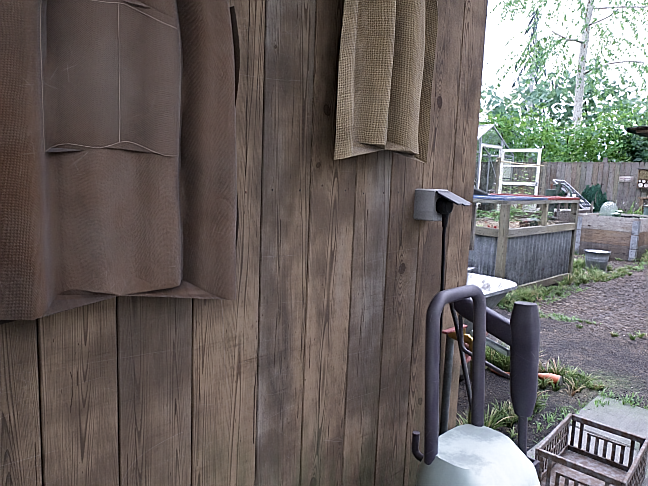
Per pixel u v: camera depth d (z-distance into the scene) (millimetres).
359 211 1058
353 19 867
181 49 700
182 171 728
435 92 1193
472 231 2797
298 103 910
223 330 856
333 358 1057
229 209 736
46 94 580
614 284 5157
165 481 814
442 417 1358
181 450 828
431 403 915
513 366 1056
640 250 6969
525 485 907
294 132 912
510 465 923
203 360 836
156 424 790
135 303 743
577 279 5283
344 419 1110
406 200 1166
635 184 11437
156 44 646
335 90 969
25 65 541
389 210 1130
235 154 738
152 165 664
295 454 1013
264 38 848
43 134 575
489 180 14056
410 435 1297
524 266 4541
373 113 954
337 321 1052
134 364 753
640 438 1725
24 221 558
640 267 6297
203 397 845
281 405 971
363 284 1096
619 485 1464
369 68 942
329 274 1019
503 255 4159
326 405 1060
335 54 958
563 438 1848
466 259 1385
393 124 1021
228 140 726
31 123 551
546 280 4838
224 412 879
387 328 1174
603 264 5774
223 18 695
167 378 794
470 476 877
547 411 2224
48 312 590
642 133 9913
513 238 4302
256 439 939
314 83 932
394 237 1151
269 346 932
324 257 1003
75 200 618
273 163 887
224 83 715
